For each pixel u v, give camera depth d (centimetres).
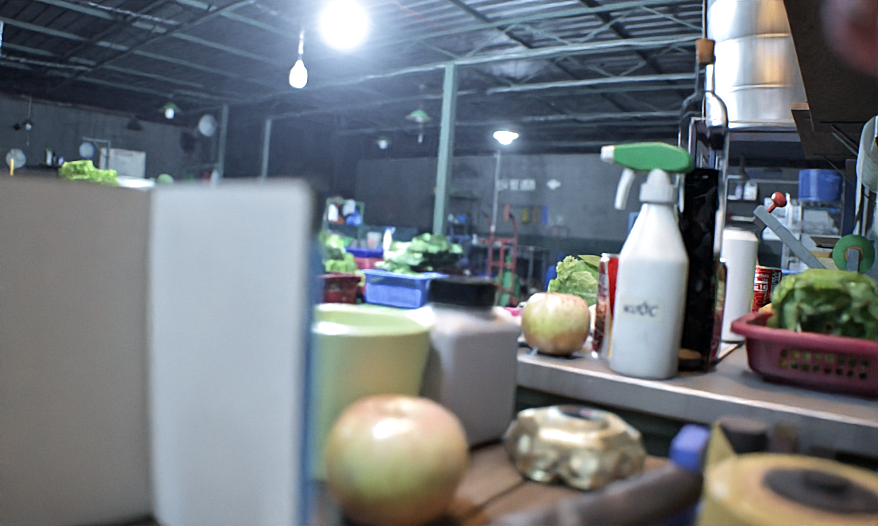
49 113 808.9
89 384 26.7
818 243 150.9
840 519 21.6
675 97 794.3
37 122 796.2
